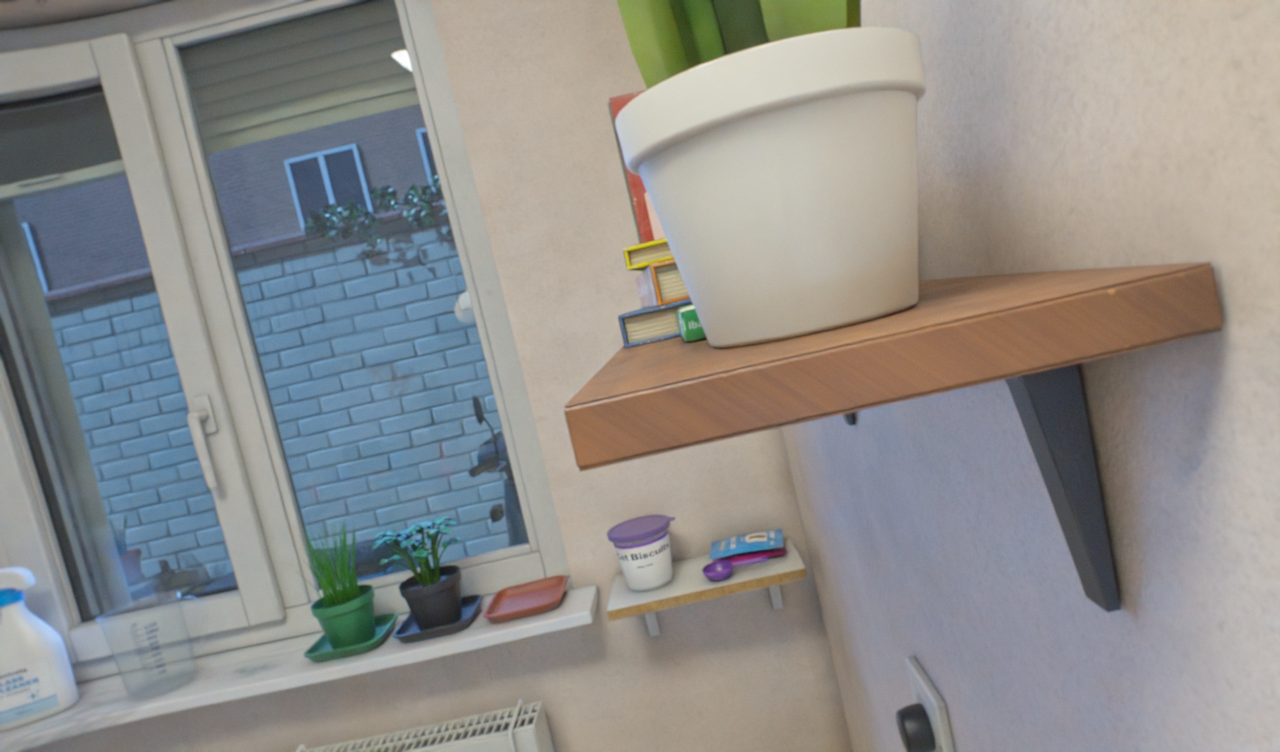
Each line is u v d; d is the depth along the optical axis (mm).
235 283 1461
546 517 1483
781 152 232
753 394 203
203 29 1413
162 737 1448
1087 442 286
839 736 1445
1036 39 266
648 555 1288
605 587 1422
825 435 908
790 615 1426
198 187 1435
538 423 1397
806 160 233
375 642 1342
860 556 861
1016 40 280
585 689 1438
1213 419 218
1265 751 230
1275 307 186
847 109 232
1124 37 219
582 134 1354
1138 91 218
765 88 225
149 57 1412
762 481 1405
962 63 329
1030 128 285
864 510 775
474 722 1383
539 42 1341
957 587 513
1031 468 352
